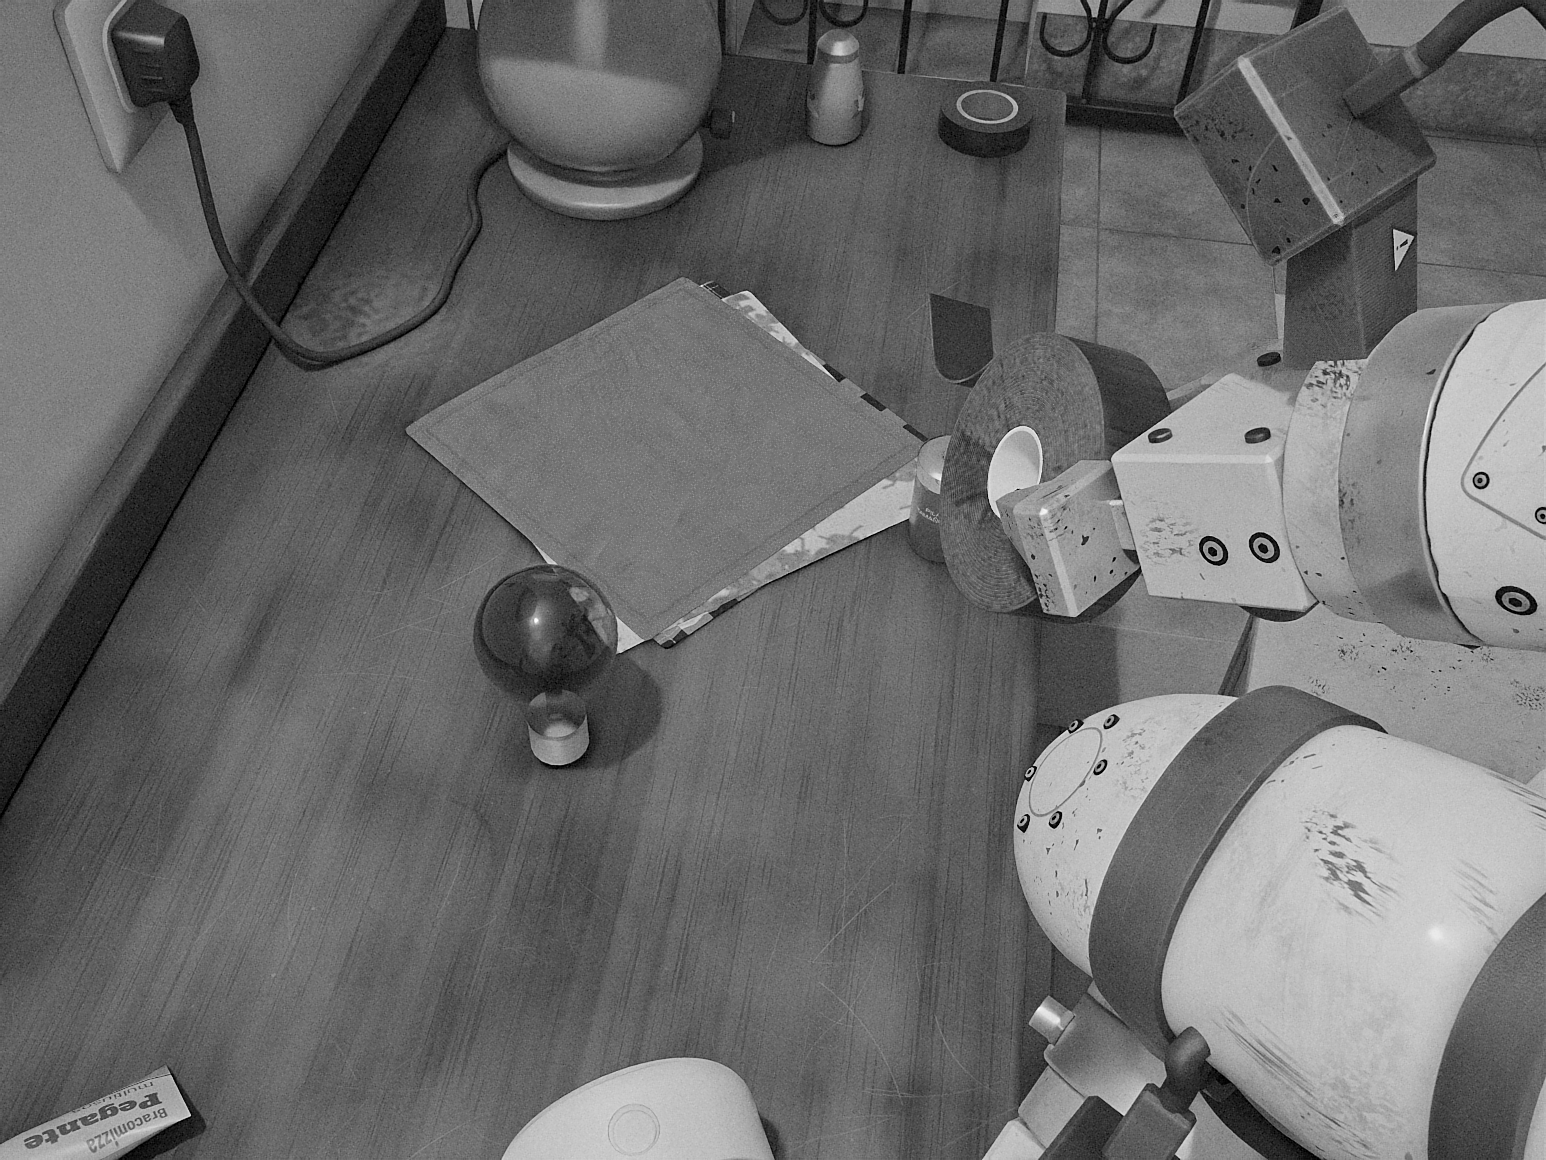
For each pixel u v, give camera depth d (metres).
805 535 0.789
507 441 0.827
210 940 0.636
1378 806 0.287
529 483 0.808
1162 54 2.150
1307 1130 0.290
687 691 0.725
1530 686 0.868
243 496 0.801
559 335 0.891
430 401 0.852
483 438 0.828
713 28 0.921
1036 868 0.375
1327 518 0.347
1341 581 0.354
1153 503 0.384
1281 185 0.332
